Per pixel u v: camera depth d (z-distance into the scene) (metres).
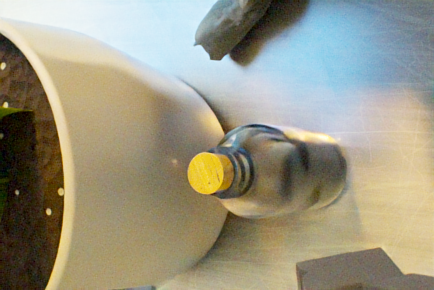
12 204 0.255
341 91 0.311
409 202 0.292
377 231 0.300
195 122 0.309
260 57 0.335
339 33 0.312
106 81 0.255
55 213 0.245
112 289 0.257
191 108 0.315
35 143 0.250
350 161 0.308
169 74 0.365
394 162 0.297
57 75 0.232
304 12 0.322
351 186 0.308
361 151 0.305
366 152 0.304
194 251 0.317
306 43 0.321
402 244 0.294
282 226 0.327
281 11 0.328
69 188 0.221
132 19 0.380
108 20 0.391
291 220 0.324
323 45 0.316
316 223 0.317
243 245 0.339
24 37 0.237
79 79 0.241
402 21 0.294
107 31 0.391
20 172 0.253
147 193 0.256
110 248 0.242
